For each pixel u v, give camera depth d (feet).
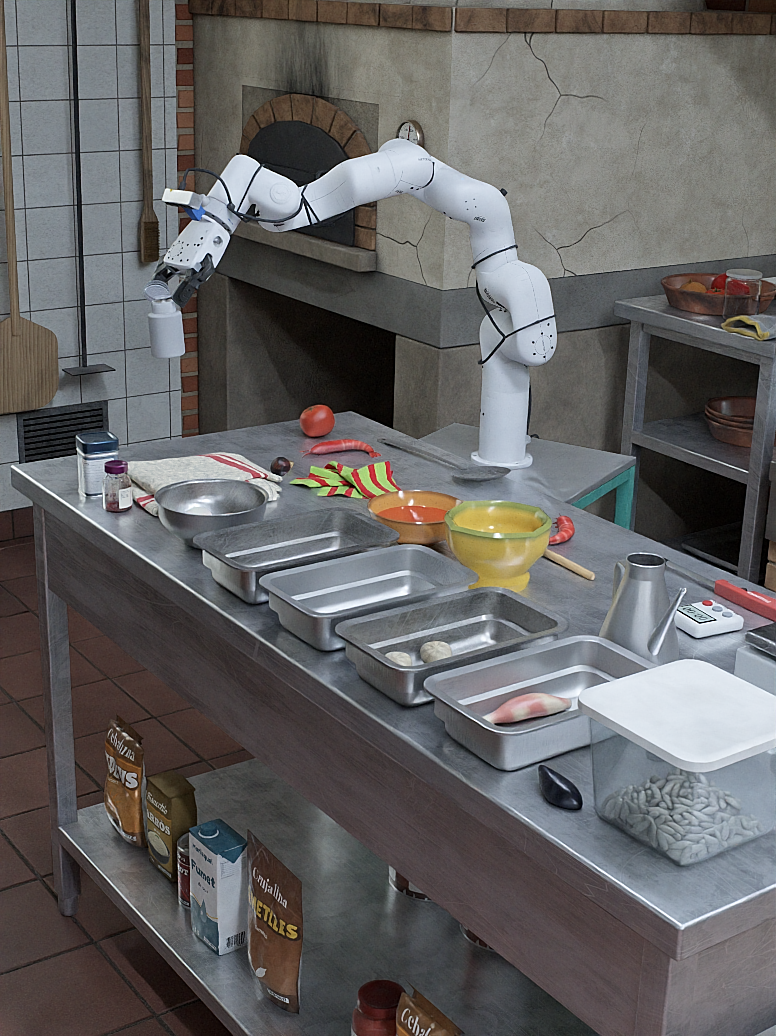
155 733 11.749
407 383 13.106
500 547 6.799
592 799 5.250
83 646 13.213
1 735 11.645
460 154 12.174
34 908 9.518
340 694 5.977
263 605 6.777
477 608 6.448
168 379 16.114
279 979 7.564
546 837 5.026
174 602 7.086
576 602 6.907
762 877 4.814
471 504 7.188
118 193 15.178
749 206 14.240
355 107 13.051
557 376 13.469
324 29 13.222
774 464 11.939
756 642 5.872
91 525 7.743
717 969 4.893
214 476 8.139
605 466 10.244
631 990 4.949
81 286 14.977
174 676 7.463
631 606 6.160
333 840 9.139
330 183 9.356
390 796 5.983
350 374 16.623
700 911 4.629
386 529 7.127
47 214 14.818
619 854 4.922
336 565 6.706
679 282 13.266
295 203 9.048
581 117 12.774
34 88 14.379
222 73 14.781
